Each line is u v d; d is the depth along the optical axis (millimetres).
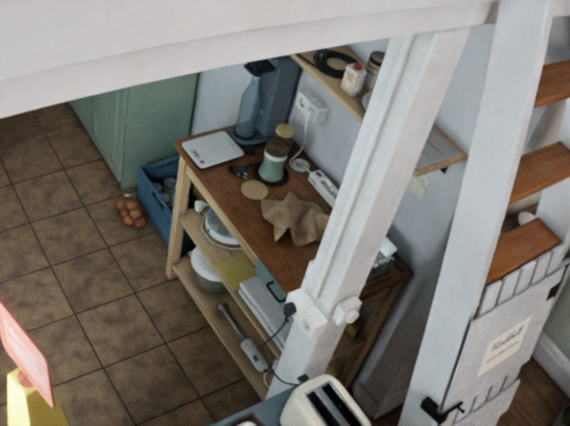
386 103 1552
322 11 1113
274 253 2530
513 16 1363
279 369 2394
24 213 3565
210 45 1056
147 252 3561
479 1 1345
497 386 2145
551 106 1923
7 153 3862
